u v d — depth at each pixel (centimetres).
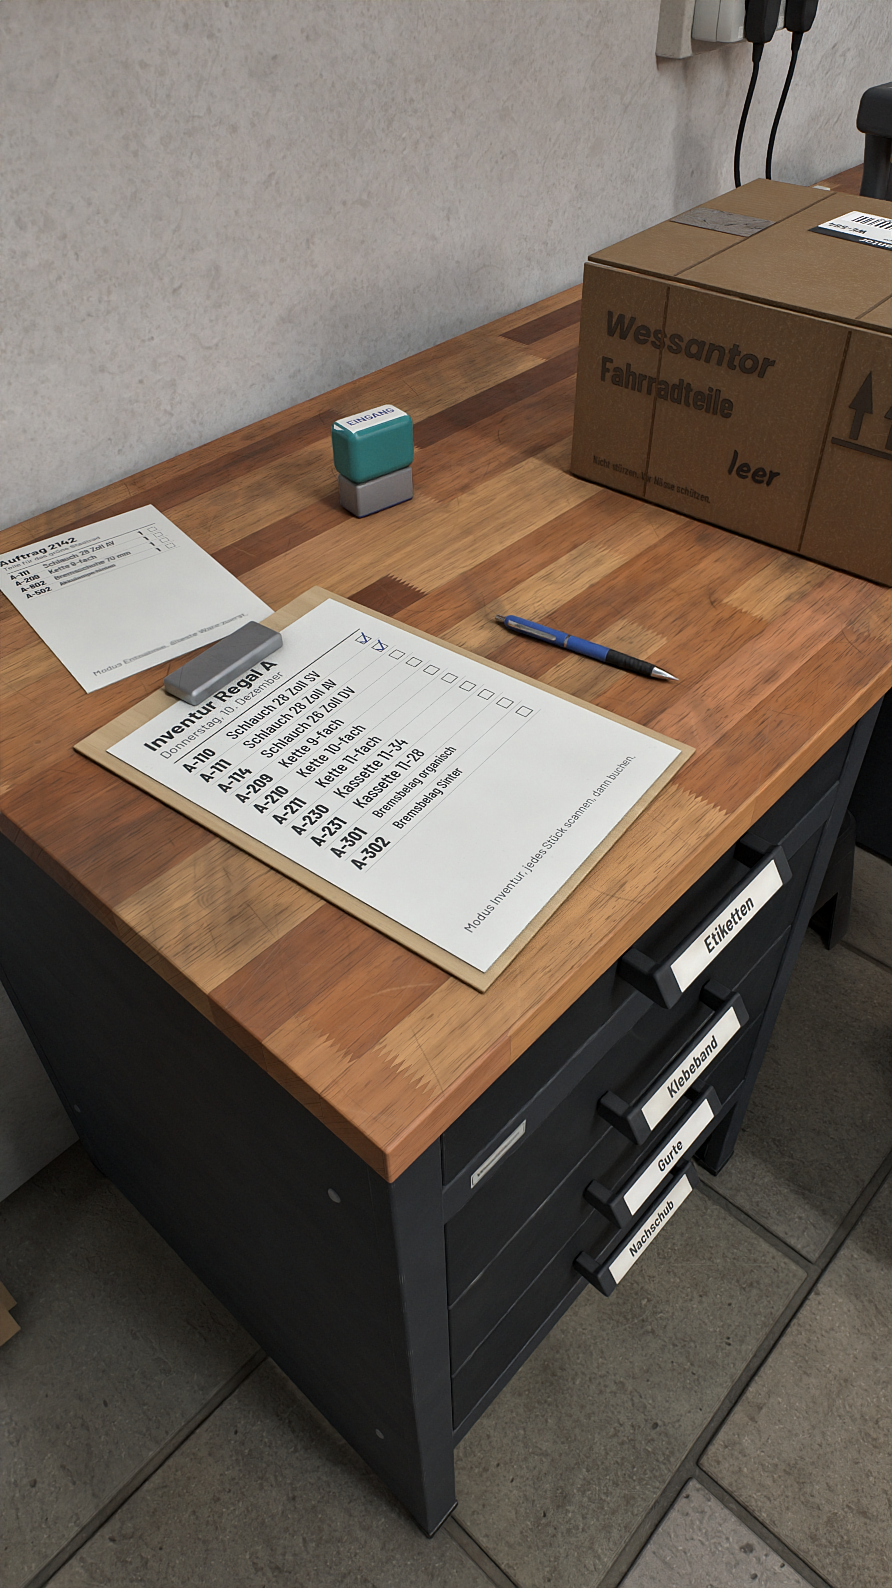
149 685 72.8
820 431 76.7
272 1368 119.9
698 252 81.7
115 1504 111.2
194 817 63.0
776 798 67.7
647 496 89.4
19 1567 106.9
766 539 84.3
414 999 53.9
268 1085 62.9
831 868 148.2
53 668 74.3
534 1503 110.2
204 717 69.4
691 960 68.0
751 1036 111.8
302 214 99.8
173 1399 117.8
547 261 129.1
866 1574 105.6
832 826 93.8
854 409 74.3
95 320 89.7
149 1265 128.4
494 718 69.0
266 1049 52.2
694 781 65.2
